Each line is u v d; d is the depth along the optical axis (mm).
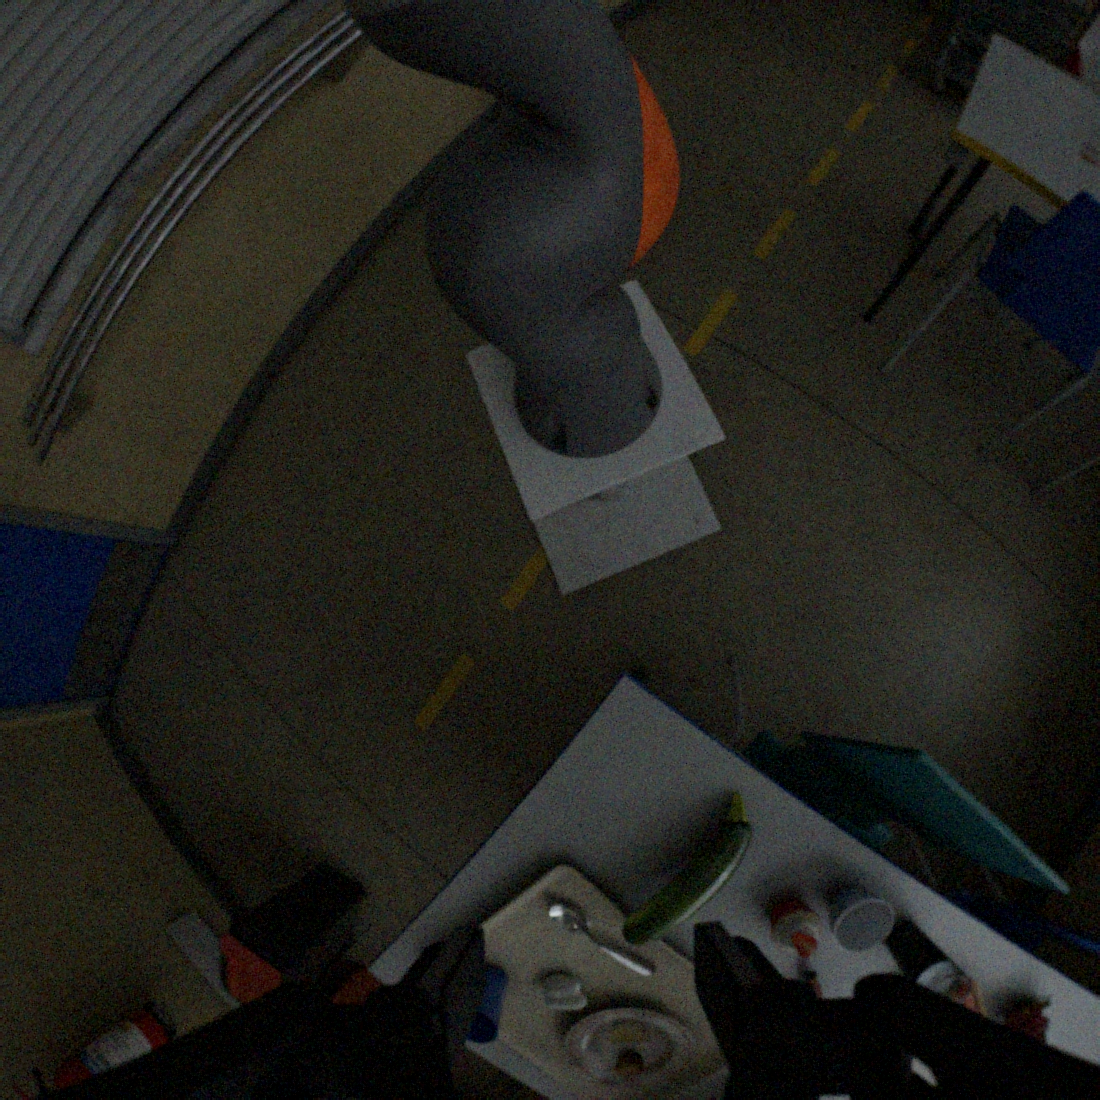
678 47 1483
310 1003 54
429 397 1466
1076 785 882
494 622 1334
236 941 865
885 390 1174
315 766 1403
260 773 1448
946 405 1126
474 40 154
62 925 815
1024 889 873
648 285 1361
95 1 399
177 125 751
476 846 1265
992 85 489
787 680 1152
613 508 1291
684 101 1432
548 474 681
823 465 1195
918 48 1240
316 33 807
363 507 1467
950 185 1170
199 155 838
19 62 368
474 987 83
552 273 306
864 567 1141
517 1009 497
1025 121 470
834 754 576
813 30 1362
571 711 1261
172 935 1085
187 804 1516
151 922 1076
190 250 1048
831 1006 53
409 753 1341
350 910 1198
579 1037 459
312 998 56
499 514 1368
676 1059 428
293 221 1276
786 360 1247
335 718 1405
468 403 1433
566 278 314
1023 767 946
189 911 1227
